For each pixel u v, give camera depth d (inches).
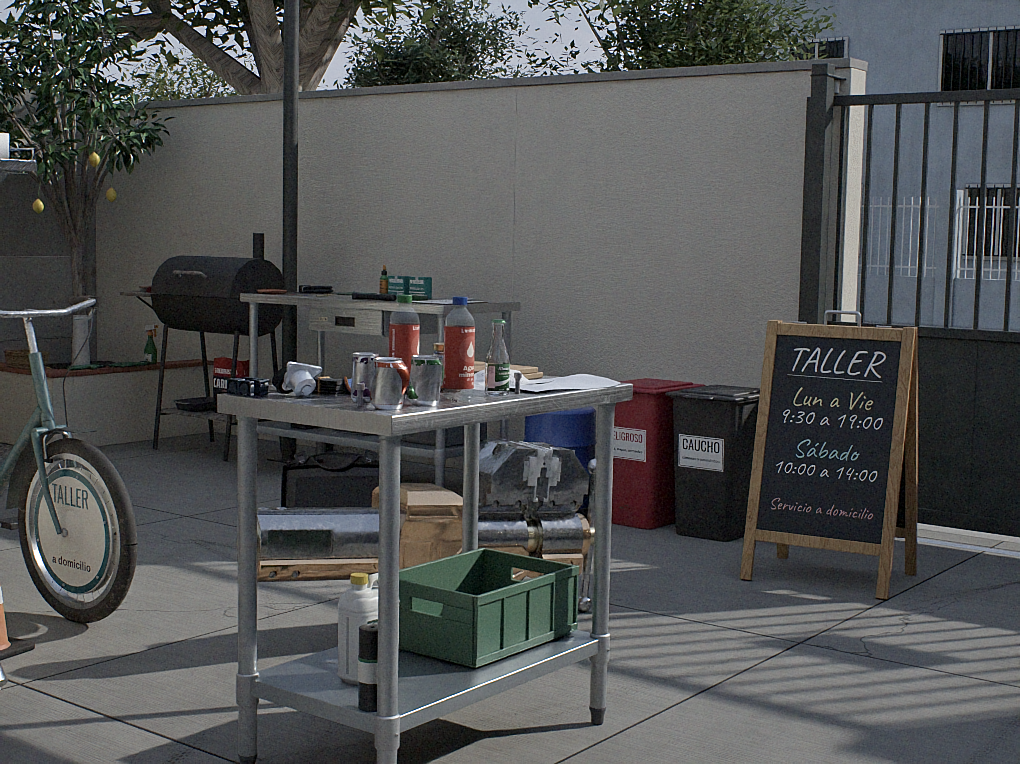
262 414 115.09
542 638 131.62
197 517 229.73
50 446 166.89
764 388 196.63
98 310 350.03
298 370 116.73
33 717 134.43
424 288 260.99
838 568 202.90
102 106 289.85
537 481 170.12
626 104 253.24
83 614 165.23
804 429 193.41
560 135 262.39
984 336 214.16
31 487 170.42
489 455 168.41
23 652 154.54
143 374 309.65
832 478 190.69
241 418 117.98
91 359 350.13
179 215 328.98
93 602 164.49
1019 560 209.96
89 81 305.50
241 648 120.19
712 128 243.12
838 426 191.21
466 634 124.20
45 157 296.08
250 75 448.70
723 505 218.34
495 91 270.78
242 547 119.22
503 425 256.96
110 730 131.51
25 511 171.50
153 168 333.50
